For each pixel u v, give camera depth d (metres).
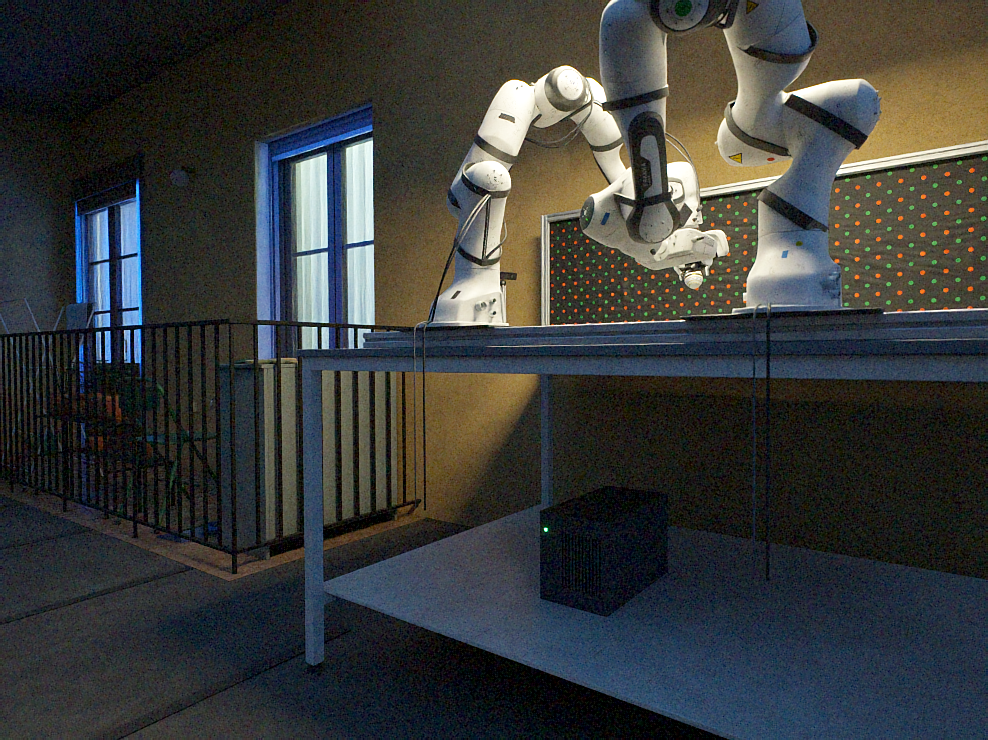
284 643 1.936
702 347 1.054
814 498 2.268
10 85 5.276
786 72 0.969
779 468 2.336
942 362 0.863
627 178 1.223
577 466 2.848
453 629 1.501
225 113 4.513
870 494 2.163
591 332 1.204
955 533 2.025
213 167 4.624
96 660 1.840
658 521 1.821
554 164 2.887
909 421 2.092
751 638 1.447
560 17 2.853
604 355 1.168
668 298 2.430
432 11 3.313
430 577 1.852
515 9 2.999
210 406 4.720
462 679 1.715
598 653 1.378
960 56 1.993
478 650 1.881
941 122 2.025
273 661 1.815
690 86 2.505
